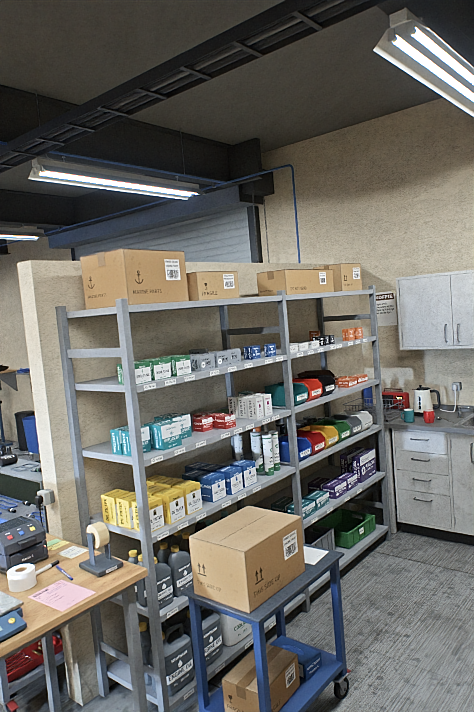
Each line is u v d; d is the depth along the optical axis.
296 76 3.731
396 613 3.345
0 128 3.534
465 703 2.572
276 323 4.070
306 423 4.050
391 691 2.691
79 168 3.947
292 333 4.227
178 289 2.724
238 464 3.077
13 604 1.912
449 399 4.641
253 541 2.223
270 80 3.760
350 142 4.922
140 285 2.525
